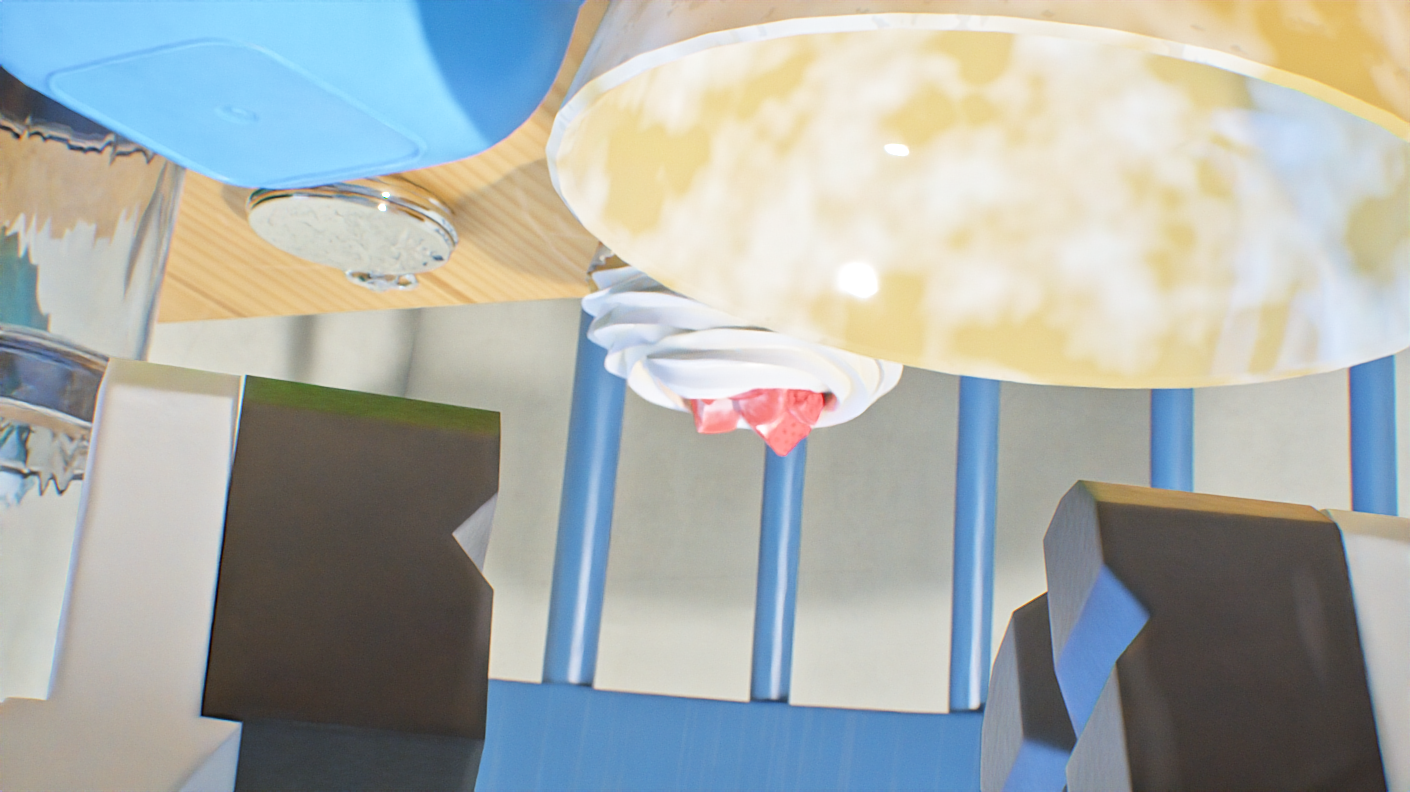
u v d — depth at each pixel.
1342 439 1.058
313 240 0.693
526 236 0.702
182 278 0.765
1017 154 0.549
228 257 0.745
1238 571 0.115
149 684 0.103
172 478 0.109
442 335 1.274
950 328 0.550
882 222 0.549
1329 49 0.423
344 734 0.103
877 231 0.548
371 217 0.676
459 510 0.110
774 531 0.939
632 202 0.516
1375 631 0.114
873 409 1.157
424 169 0.671
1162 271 0.543
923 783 0.906
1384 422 0.852
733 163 0.534
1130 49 0.531
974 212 0.551
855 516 1.146
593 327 0.638
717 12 0.434
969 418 0.917
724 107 0.530
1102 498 0.117
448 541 0.109
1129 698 0.110
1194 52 0.414
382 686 0.104
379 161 0.545
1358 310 0.515
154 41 0.510
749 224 0.538
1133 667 0.111
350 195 0.671
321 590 0.107
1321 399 1.067
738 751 0.929
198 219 0.722
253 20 0.499
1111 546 0.115
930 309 0.550
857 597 1.134
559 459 1.223
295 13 0.498
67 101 0.537
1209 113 0.533
